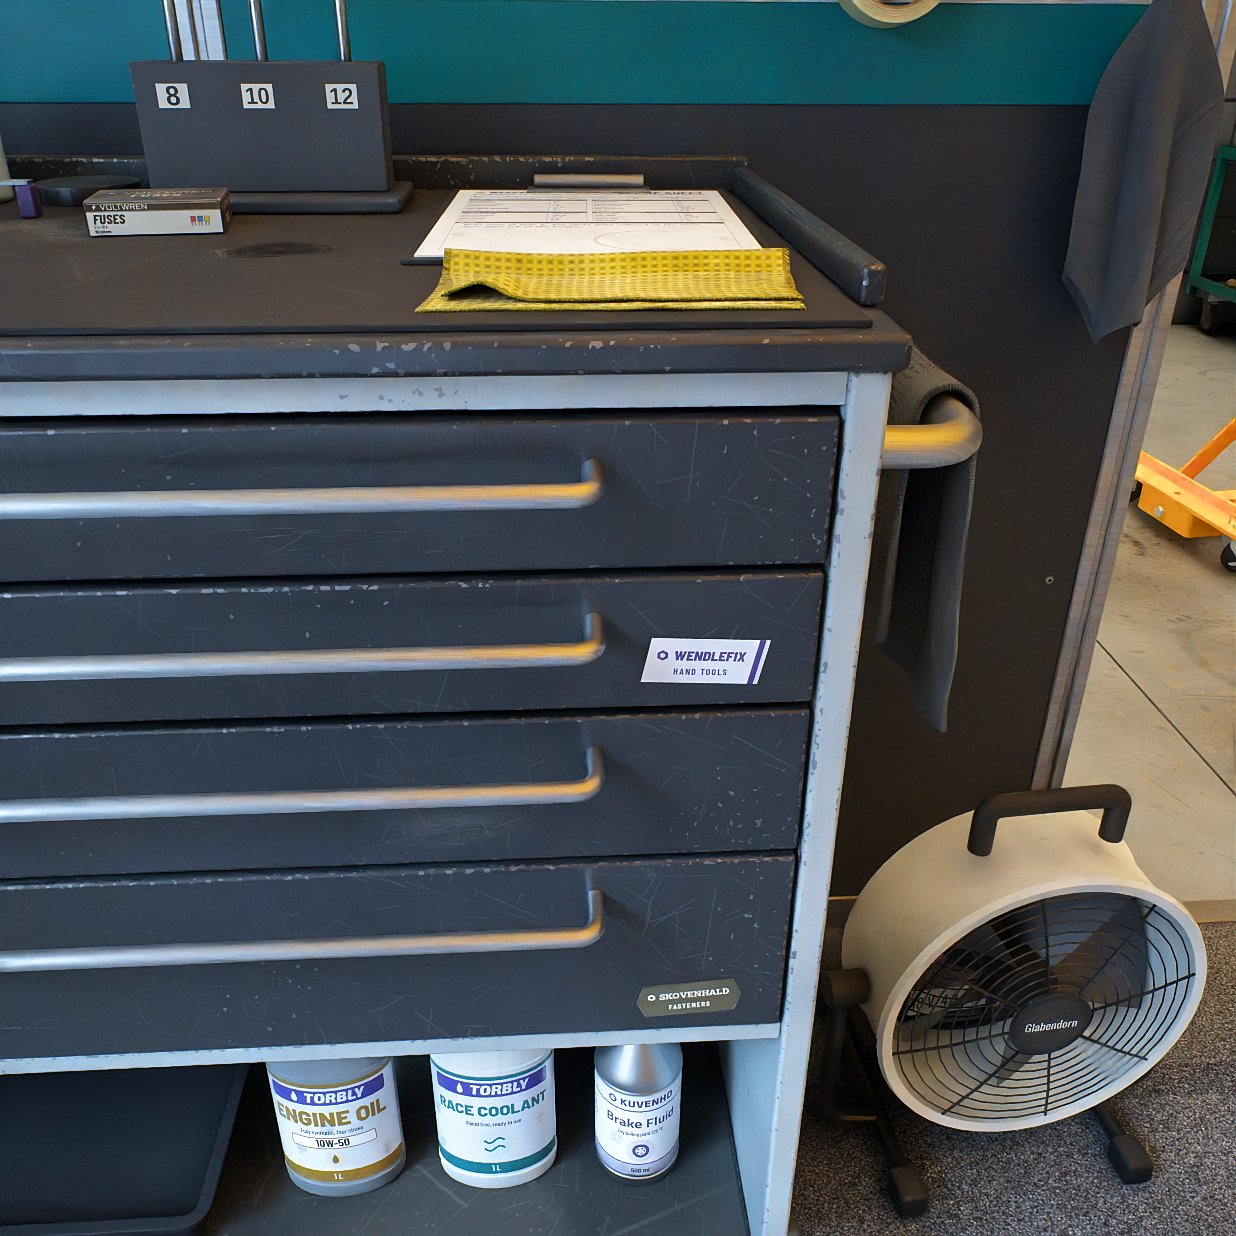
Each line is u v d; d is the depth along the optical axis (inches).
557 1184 37.68
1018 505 47.41
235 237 29.24
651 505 22.75
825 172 40.65
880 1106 47.15
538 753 25.43
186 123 32.24
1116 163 38.78
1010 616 49.95
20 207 31.56
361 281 24.46
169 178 32.89
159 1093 40.64
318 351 20.64
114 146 38.77
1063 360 44.55
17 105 37.99
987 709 52.24
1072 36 39.06
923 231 41.85
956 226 41.84
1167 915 42.46
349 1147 36.04
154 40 37.35
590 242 27.80
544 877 27.14
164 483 21.88
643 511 22.80
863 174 40.77
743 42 38.49
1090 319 42.36
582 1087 41.11
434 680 24.36
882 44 38.80
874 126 40.03
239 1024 28.79
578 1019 29.48
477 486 20.88
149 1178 37.66
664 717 25.21
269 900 26.94
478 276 24.35
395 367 20.87
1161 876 61.54
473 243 27.59
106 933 27.10
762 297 22.65
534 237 28.39
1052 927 42.99
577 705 24.89
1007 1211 44.16
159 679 23.91
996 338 43.95
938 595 29.85
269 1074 35.20
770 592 23.86
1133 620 87.87
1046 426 45.81
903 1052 41.77
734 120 39.64
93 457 21.55
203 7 36.89
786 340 21.14
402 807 24.00
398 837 26.30
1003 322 43.67
